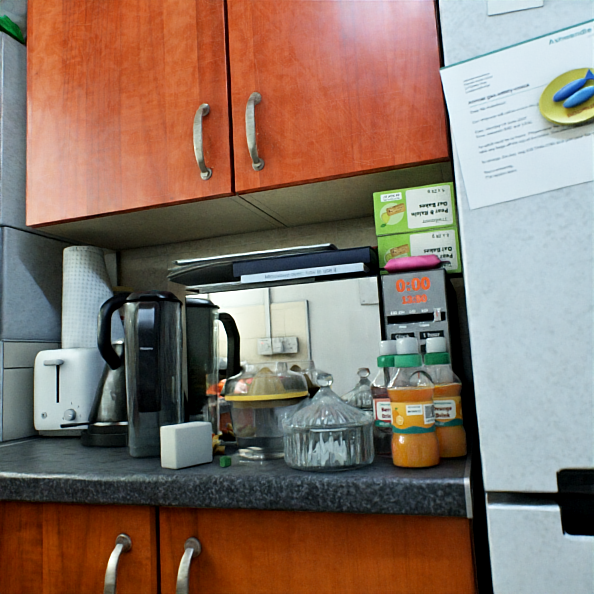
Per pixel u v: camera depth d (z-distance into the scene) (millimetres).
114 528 738
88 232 1256
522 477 526
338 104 973
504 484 530
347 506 616
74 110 1164
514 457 530
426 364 723
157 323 794
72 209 1140
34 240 1290
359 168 948
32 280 1273
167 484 691
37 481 755
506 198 555
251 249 1343
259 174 1009
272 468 695
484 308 552
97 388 1045
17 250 1239
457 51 586
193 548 690
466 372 1155
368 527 631
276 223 1269
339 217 1247
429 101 921
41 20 1219
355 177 976
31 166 1187
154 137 1092
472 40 582
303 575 650
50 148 1175
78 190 1140
